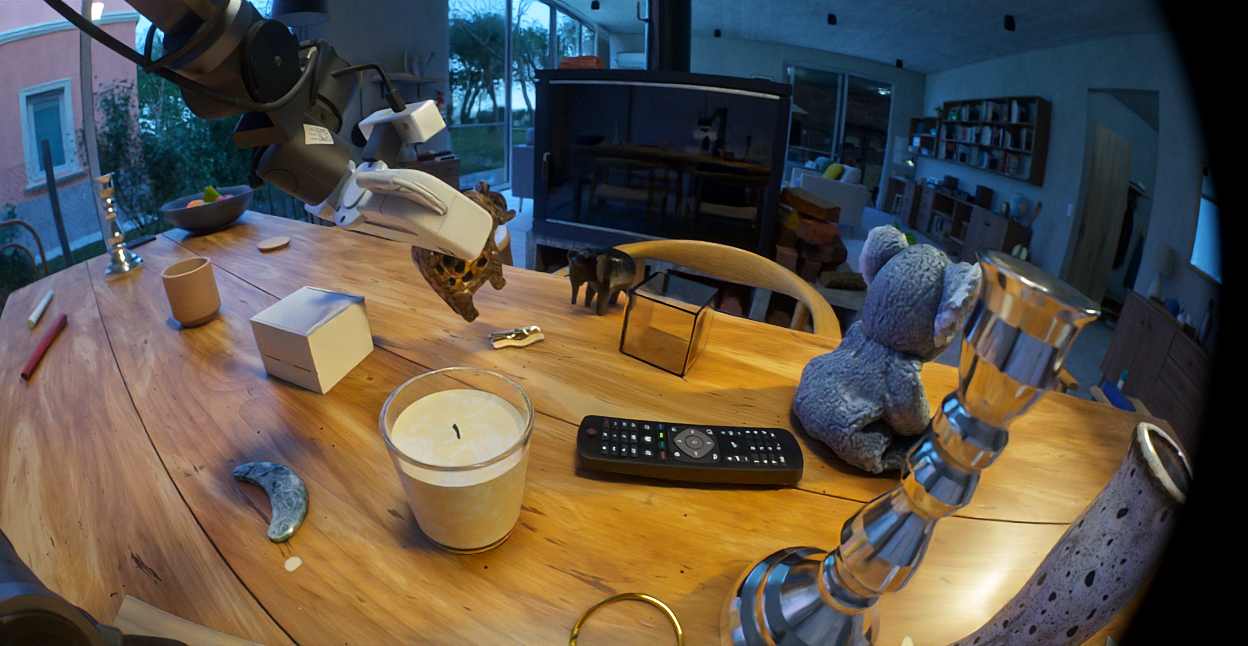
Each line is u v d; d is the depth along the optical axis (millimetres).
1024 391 54
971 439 72
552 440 318
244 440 289
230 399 336
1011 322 60
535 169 2090
